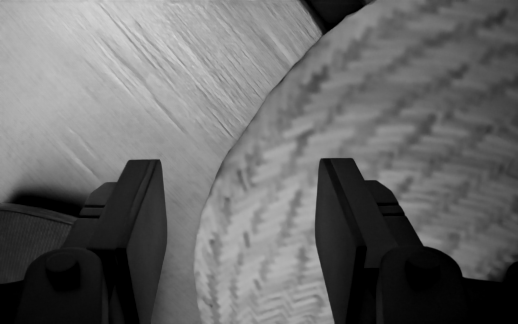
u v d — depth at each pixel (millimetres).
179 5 166
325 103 172
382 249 70
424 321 53
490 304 62
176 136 196
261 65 176
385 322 53
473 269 167
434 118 158
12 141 206
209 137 195
